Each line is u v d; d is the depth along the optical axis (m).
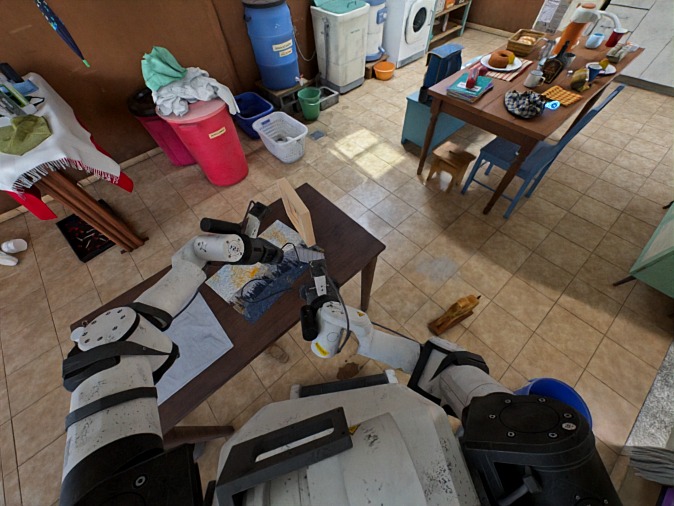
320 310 0.595
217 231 0.612
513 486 0.261
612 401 1.426
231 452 0.181
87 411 0.313
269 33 2.463
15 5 1.766
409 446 0.256
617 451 1.311
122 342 0.388
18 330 1.796
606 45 2.068
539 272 1.867
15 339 1.762
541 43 2.162
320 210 1.236
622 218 2.098
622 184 2.302
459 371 0.459
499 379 1.506
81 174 2.524
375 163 2.608
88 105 2.269
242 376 1.570
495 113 1.637
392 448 0.168
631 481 1.171
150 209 2.384
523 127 1.547
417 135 2.563
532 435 0.248
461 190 2.349
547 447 0.232
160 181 2.594
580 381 1.483
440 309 1.747
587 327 1.644
